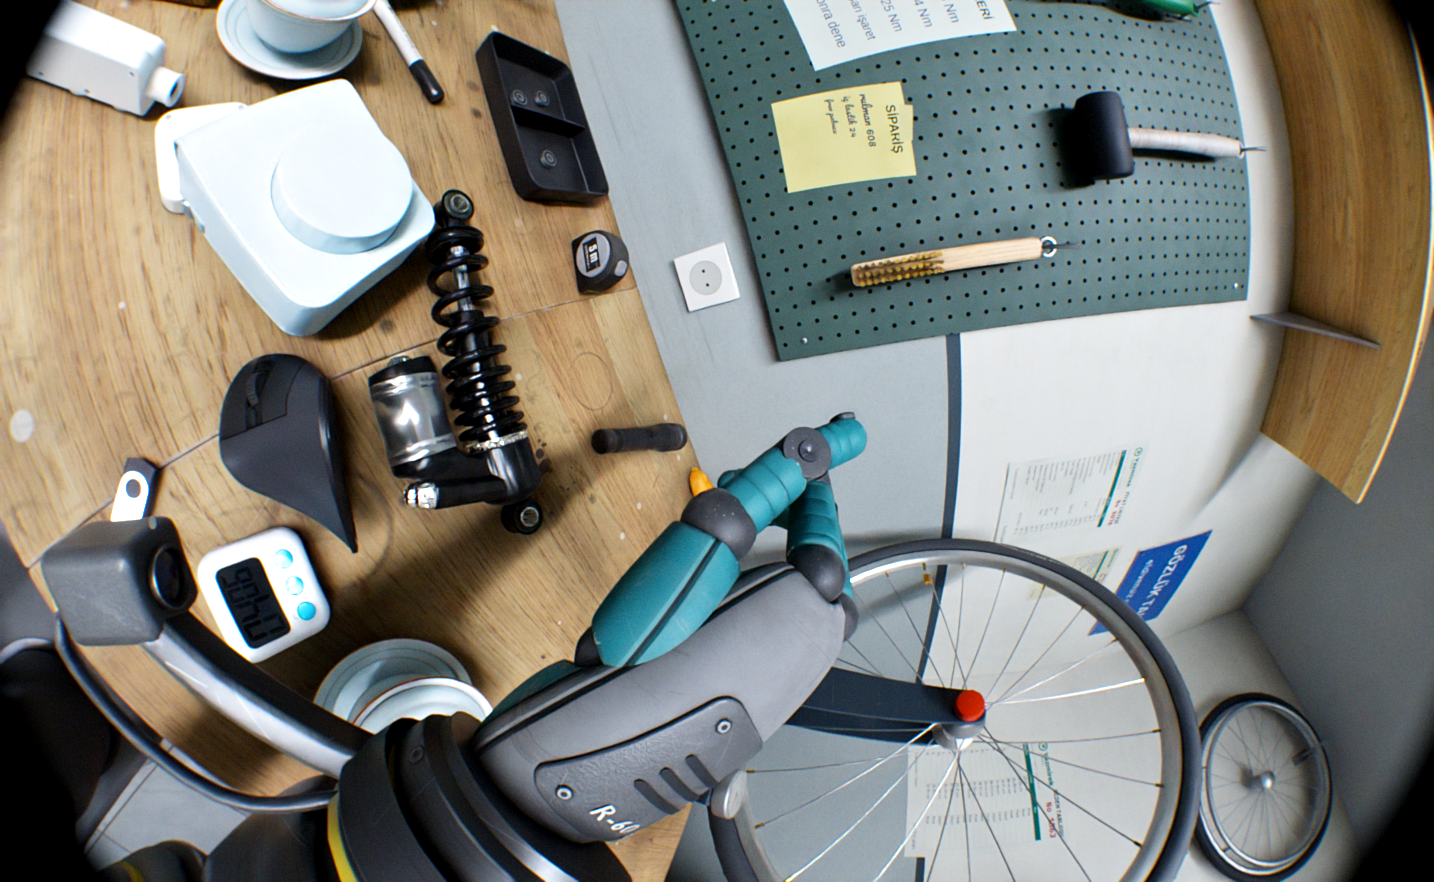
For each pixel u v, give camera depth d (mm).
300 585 94
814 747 708
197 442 59
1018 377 396
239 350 84
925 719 243
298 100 60
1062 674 593
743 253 442
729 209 419
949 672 743
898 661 767
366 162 100
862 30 248
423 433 168
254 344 93
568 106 342
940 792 482
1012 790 403
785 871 410
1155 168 188
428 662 156
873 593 663
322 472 102
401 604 160
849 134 317
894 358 445
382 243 129
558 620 284
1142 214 224
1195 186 166
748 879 158
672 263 476
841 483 561
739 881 157
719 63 310
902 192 331
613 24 318
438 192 209
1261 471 236
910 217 341
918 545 498
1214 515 319
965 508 511
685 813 362
